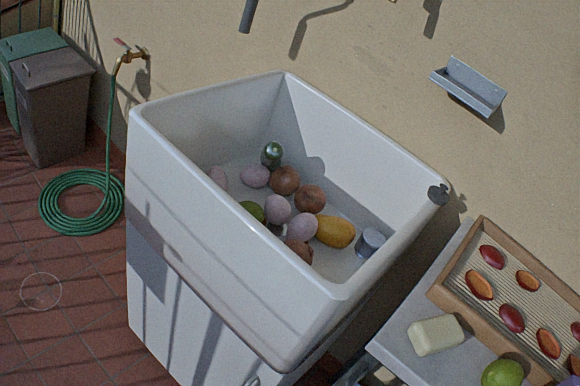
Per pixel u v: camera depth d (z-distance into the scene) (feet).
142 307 3.416
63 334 3.761
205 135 2.952
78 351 3.689
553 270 2.370
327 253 2.992
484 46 2.203
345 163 3.149
